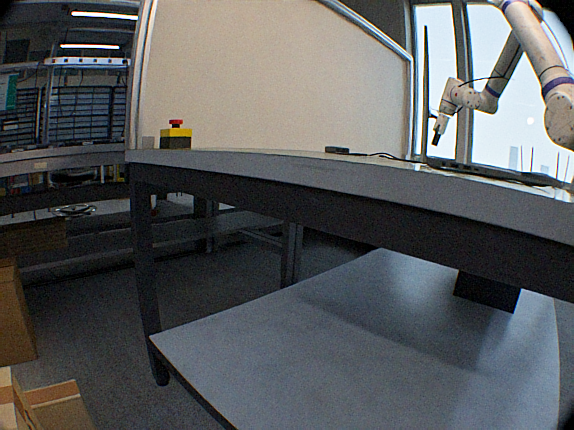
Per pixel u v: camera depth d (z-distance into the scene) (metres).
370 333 0.989
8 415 0.265
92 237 1.639
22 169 0.730
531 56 0.626
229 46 0.936
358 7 3.220
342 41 1.349
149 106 0.806
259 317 1.075
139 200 0.798
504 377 0.676
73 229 1.765
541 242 0.187
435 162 0.428
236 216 2.353
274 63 1.092
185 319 1.437
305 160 0.345
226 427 0.628
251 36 0.986
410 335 0.966
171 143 0.763
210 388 0.704
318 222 0.358
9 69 1.109
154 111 0.821
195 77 0.884
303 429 0.588
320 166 0.332
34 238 1.289
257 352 0.875
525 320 0.976
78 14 1.110
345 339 0.956
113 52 5.412
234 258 2.305
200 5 0.811
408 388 0.707
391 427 0.577
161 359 0.853
